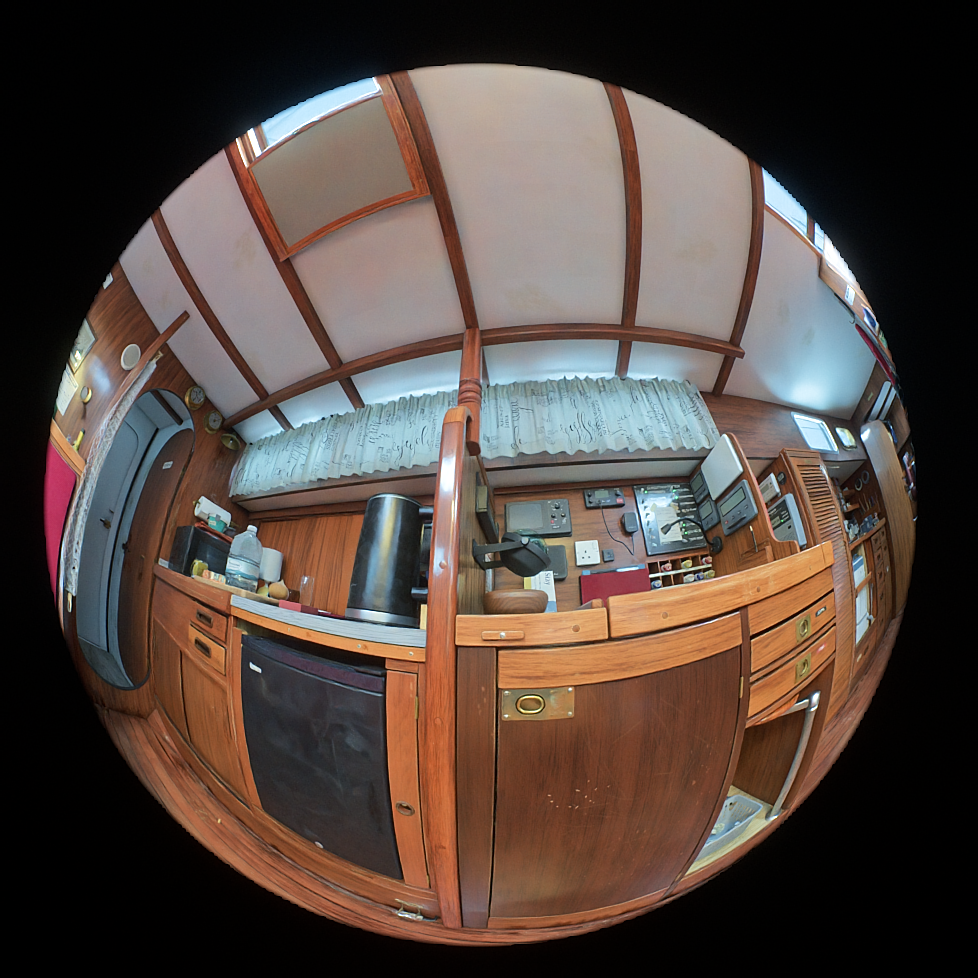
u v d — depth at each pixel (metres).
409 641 0.392
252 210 0.263
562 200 0.446
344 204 0.396
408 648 0.389
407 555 0.548
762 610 0.277
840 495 0.724
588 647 0.331
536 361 1.024
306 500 1.270
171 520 0.792
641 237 0.480
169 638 0.484
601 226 0.504
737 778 0.252
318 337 0.851
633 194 0.340
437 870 0.149
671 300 0.678
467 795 0.255
